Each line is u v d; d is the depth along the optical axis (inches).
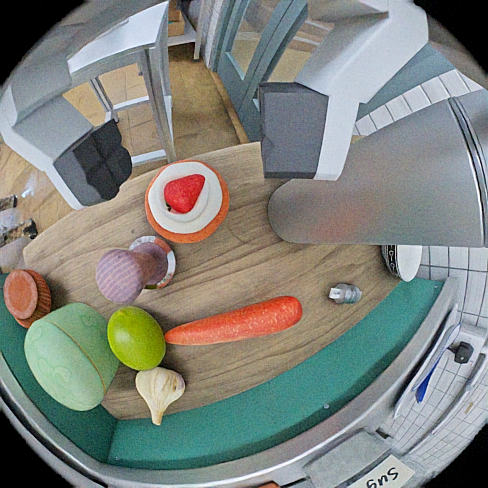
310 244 9.11
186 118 33.55
